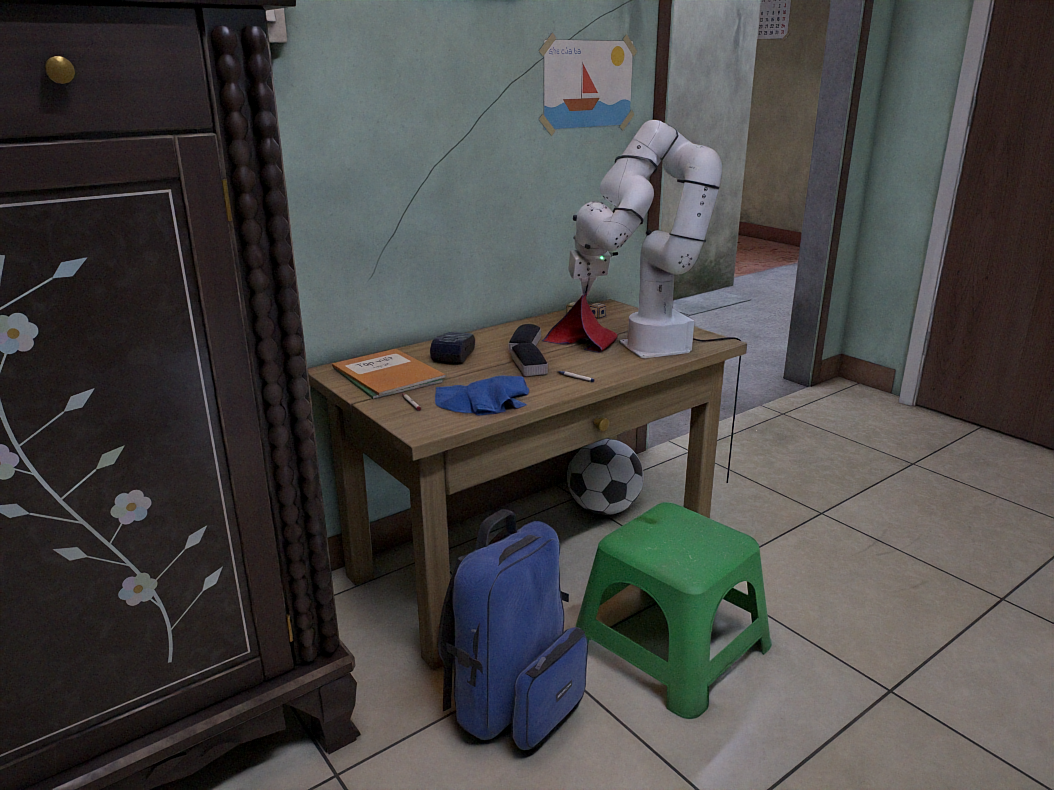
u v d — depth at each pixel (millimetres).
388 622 1854
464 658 1430
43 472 1079
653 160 1729
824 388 3166
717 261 4470
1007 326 2674
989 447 2678
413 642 1789
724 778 1446
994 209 2620
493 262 2059
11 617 1110
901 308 3002
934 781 1438
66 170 983
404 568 2051
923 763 1475
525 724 1436
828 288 3042
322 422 1898
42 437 1065
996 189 2601
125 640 1222
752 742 1522
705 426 2036
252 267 1154
